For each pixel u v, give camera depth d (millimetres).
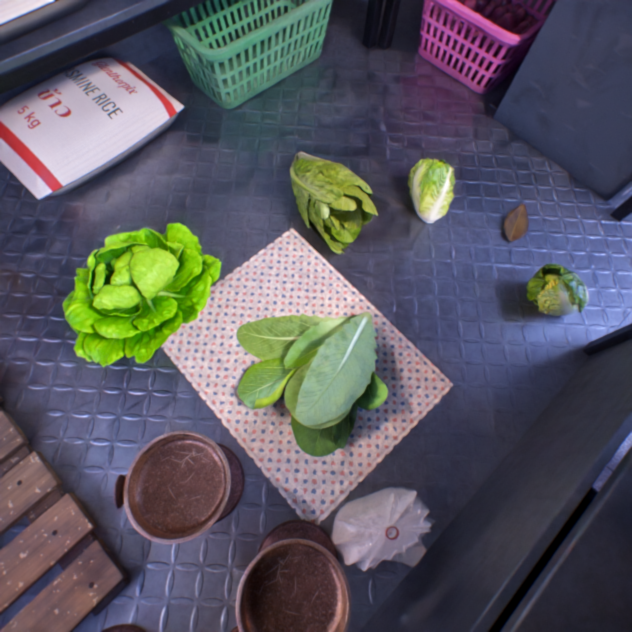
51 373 631
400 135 864
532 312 713
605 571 359
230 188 787
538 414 643
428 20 883
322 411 565
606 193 813
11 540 542
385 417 623
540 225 789
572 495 395
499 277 738
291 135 848
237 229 751
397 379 648
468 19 806
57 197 760
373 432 614
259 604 424
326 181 667
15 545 515
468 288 726
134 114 756
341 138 852
